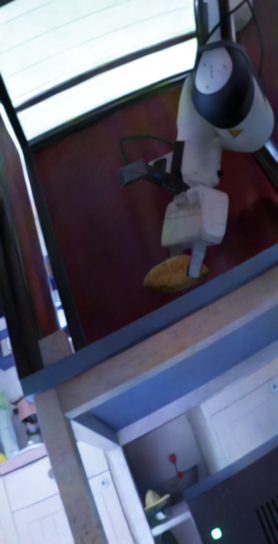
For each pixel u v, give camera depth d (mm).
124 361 472
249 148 578
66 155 1444
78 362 467
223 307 485
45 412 455
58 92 1331
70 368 465
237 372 979
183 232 601
